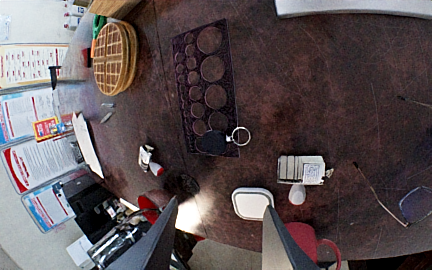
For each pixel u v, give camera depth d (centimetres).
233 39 16.9
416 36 5.6
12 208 98.7
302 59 14.0
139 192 42.7
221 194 25.6
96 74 29.3
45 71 160.5
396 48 7.7
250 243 26.4
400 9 5.3
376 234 12.8
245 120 19.6
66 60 54.0
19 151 122.9
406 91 8.3
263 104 17.8
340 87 12.7
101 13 20.4
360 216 14.2
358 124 12.6
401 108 9.1
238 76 18.2
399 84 8.6
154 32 22.2
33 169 141.5
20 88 128.7
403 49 7.2
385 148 11.1
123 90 29.5
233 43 17.1
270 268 5.3
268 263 5.6
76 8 155.2
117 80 25.1
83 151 65.7
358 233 14.6
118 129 37.1
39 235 126.6
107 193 83.5
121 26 21.7
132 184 43.5
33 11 114.7
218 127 21.9
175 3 18.7
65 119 83.6
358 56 10.6
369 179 12.9
